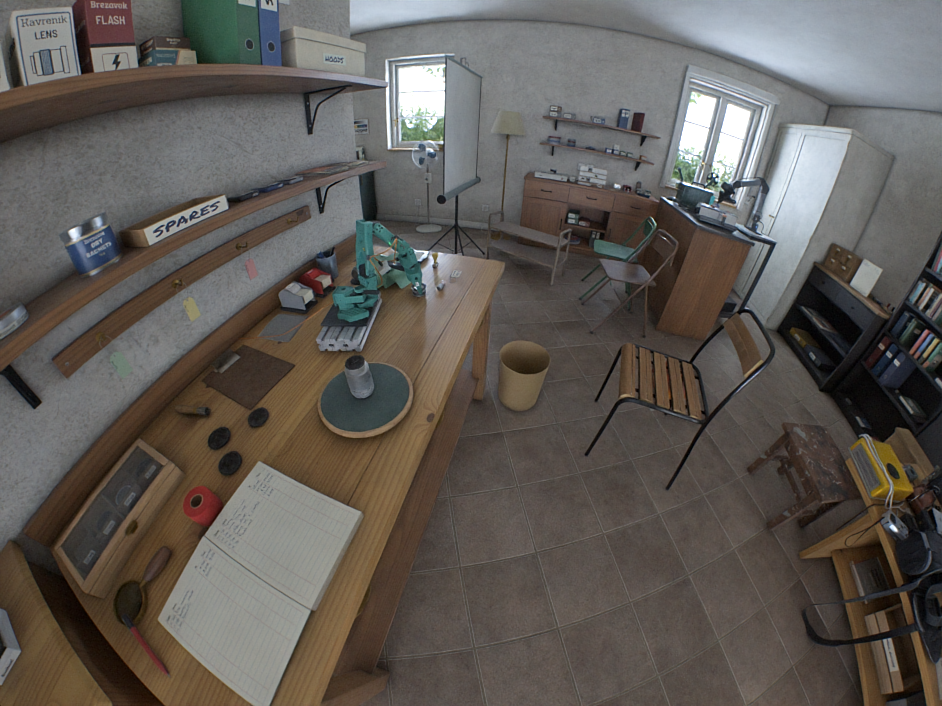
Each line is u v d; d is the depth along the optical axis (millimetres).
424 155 3161
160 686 161
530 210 3260
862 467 741
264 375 664
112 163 314
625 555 1042
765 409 1678
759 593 826
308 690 232
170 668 187
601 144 2969
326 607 327
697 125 2612
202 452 481
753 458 1380
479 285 1071
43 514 218
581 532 1128
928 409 941
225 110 522
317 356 738
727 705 518
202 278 622
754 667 599
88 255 266
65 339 299
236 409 579
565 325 2293
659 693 613
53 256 251
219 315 701
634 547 1065
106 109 244
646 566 998
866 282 1474
